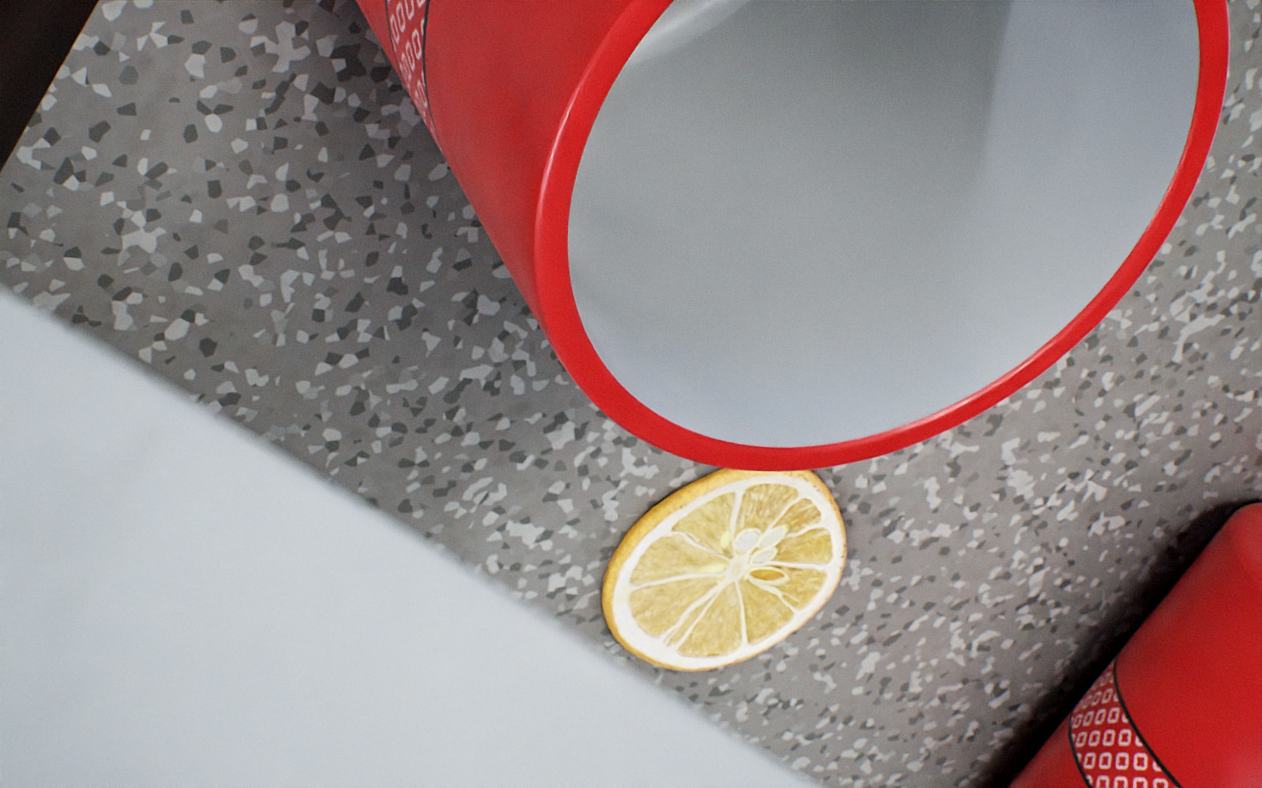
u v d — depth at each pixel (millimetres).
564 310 223
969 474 410
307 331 333
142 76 296
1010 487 416
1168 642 422
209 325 326
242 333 329
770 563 401
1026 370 254
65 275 312
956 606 433
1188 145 241
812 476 391
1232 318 409
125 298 318
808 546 403
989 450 407
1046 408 406
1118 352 403
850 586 418
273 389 338
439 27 237
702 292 272
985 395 254
